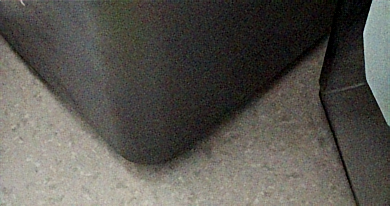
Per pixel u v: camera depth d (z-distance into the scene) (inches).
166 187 9.62
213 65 8.65
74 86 9.15
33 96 10.34
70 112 10.20
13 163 9.85
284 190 9.55
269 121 10.04
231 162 9.77
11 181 9.72
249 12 8.47
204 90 8.87
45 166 9.82
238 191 9.56
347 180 9.59
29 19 8.96
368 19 2.03
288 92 10.25
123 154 9.33
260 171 9.69
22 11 8.99
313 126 9.99
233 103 9.60
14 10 9.22
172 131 8.96
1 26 10.11
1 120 10.17
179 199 9.54
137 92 8.16
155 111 8.49
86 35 7.79
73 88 9.23
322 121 10.02
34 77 10.49
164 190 9.60
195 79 8.56
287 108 10.13
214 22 8.09
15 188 9.67
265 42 9.18
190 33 7.90
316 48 10.59
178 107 8.69
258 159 9.78
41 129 10.09
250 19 8.58
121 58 7.71
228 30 8.40
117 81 8.07
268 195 9.52
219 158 9.80
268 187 9.58
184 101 8.70
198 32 8.00
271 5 8.72
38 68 9.91
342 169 9.67
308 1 9.30
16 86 10.43
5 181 9.72
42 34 8.91
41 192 9.64
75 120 10.14
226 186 9.60
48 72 9.66
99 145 9.94
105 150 9.91
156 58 7.79
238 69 9.13
